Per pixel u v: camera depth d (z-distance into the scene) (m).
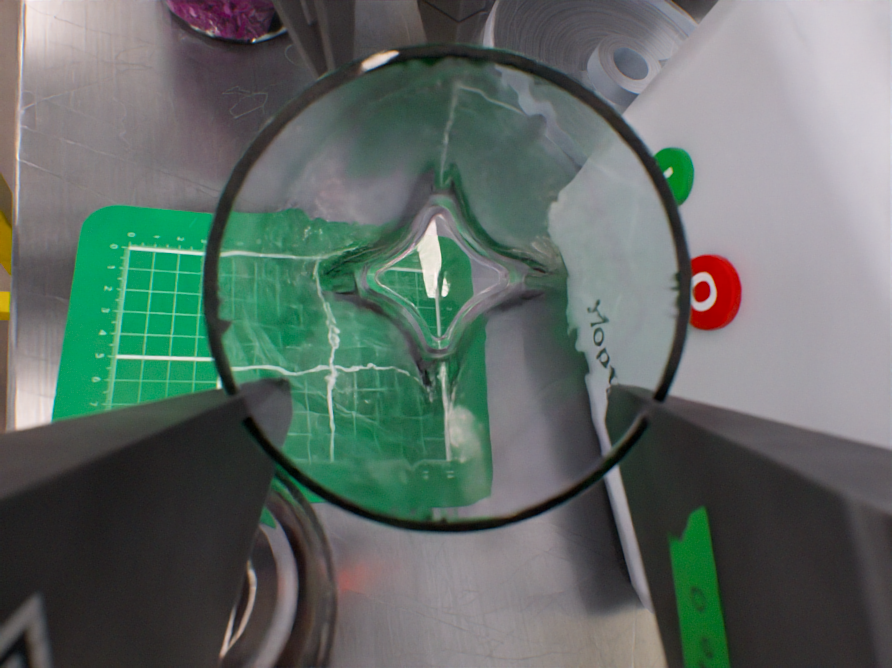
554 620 0.276
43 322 0.254
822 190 0.172
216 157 0.305
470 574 0.272
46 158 0.278
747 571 0.070
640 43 0.411
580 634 0.278
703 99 0.210
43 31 0.300
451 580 0.269
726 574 0.076
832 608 0.055
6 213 0.719
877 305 0.160
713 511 0.080
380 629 0.253
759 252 0.193
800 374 0.183
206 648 0.089
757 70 0.189
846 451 0.070
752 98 0.192
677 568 0.090
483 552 0.277
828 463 0.064
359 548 0.261
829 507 0.055
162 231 0.280
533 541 0.286
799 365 0.183
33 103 0.285
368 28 0.366
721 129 0.204
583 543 0.294
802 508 0.060
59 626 0.055
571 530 0.294
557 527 0.292
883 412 0.161
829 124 0.171
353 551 0.260
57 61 0.296
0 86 1.222
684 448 0.090
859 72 0.168
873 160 0.163
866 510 0.051
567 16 0.418
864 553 0.051
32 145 0.278
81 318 0.256
